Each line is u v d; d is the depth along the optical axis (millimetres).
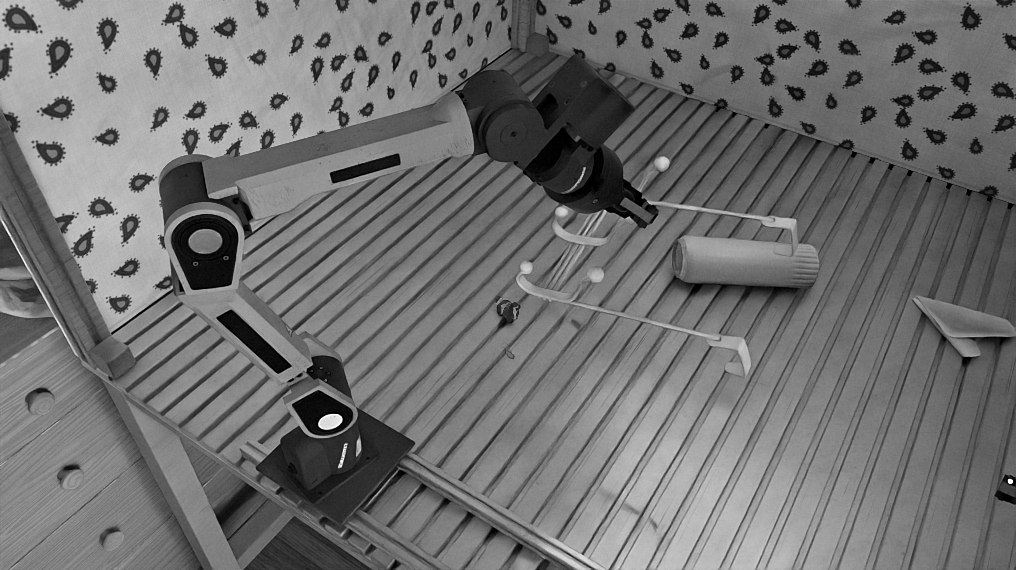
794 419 1061
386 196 1371
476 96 684
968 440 1029
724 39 1525
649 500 953
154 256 1136
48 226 928
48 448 1232
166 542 1585
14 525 1236
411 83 1506
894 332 1169
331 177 656
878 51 1380
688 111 1602
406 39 1437
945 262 1303
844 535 939
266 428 1012
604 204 804
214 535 1452
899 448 1017
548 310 1180
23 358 1113
